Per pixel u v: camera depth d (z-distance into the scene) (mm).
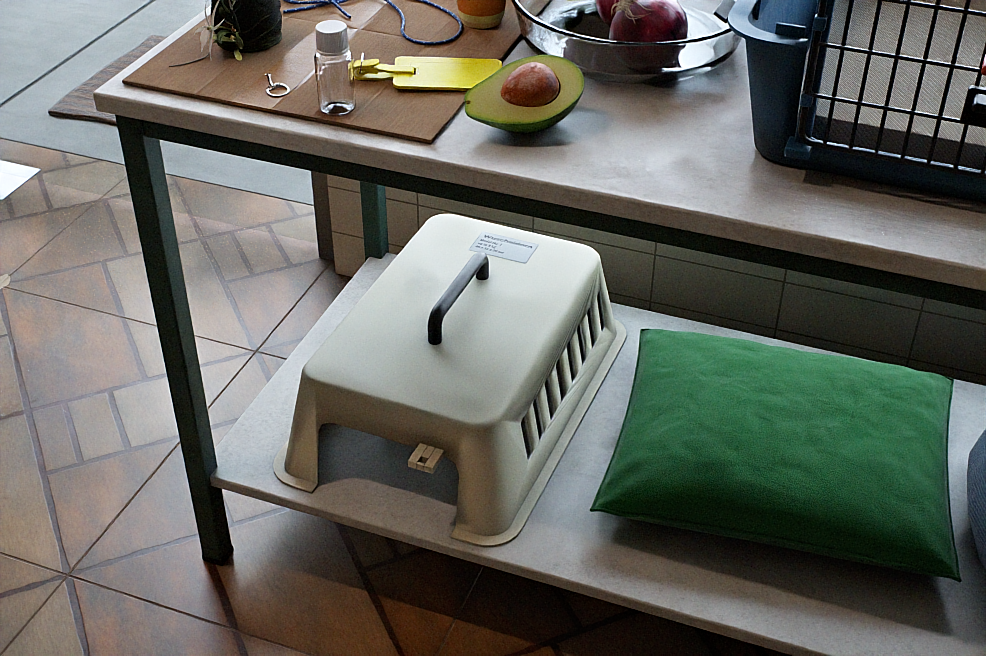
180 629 1617
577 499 1578
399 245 2145
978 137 1141
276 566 1701
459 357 1561
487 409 1485
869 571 1487
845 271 1102
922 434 1556
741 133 1211
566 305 1648
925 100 1197
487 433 1468
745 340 1707
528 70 1184
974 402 1725
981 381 1887
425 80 1272
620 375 1768
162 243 1385
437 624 1625
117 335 2097
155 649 1593
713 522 1483
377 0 1443
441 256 1734
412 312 1634
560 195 1143
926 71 1245
